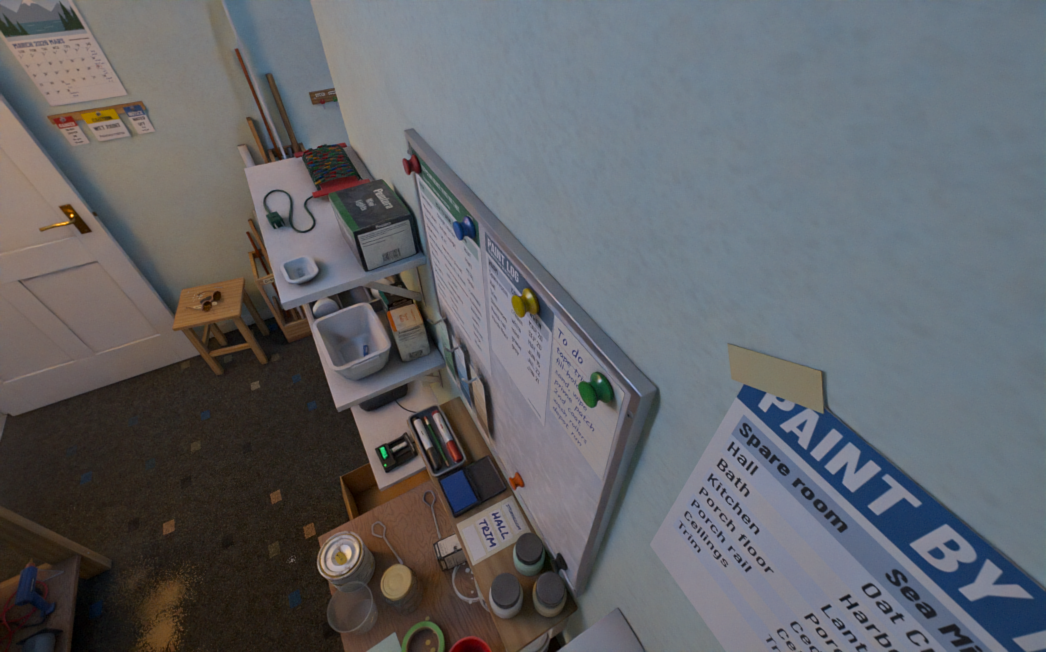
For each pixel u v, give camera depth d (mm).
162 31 1912
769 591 289
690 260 248
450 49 428
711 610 364
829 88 159
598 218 312
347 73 901
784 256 197
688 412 300
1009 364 142
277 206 976
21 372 2357
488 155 437
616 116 260
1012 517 156
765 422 240
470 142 466
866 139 154
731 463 277
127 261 2260
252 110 2247
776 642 301
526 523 878
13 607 1676
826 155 168
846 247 173
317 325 1054
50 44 1771
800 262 192
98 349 2474
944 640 193
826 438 210
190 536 2041
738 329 236
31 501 2148
